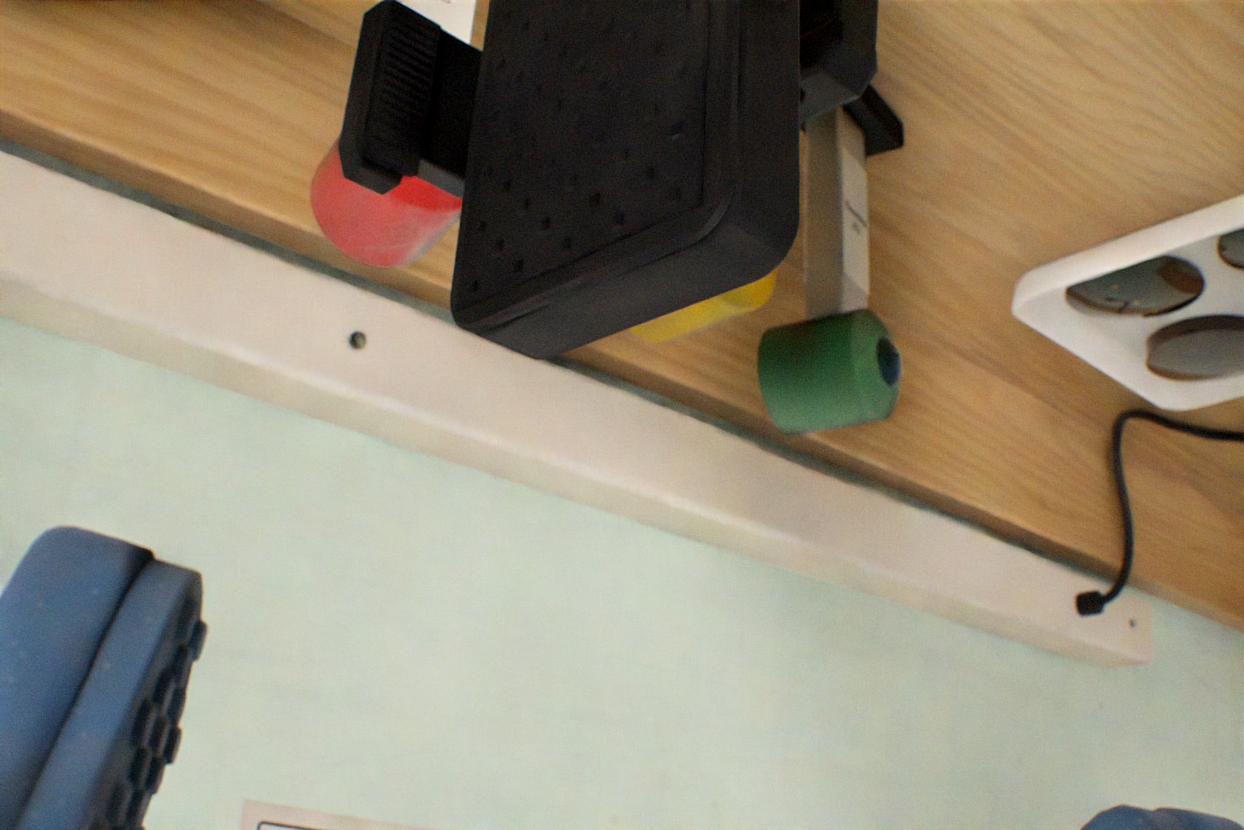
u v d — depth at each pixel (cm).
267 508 44.4
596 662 52.5
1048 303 60.9
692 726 55.1
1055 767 73.1
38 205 37.6
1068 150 49.7
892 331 64.7
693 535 56.5
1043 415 72.9
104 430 41.1
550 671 50.9
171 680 7.6
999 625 69.0
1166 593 80.1
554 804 49.5
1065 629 70.4
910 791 63.8
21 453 39.0
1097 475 75.8
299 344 42.7
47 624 7.1
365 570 46.4
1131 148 49.1
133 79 40.1
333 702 44.4
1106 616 73.8
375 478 47.6
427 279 46.5
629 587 54.6
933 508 70.3
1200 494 85.4
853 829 60.4
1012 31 43.3
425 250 34.8
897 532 61.9
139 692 7.1
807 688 60.4
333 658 44.8
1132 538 70.4
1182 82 44.8
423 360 45.9
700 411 56.6
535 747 49.6
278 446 45.2
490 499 50.8
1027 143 49.5
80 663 7.0
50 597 7.3
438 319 51.1
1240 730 91.0
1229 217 50.9
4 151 40.6
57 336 40.6
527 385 48.8
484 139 24.2
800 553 58.1
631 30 21.8
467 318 23.0
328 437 46.6
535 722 49.8
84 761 6.6
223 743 41.4
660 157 20.2
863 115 46.8
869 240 57.7
